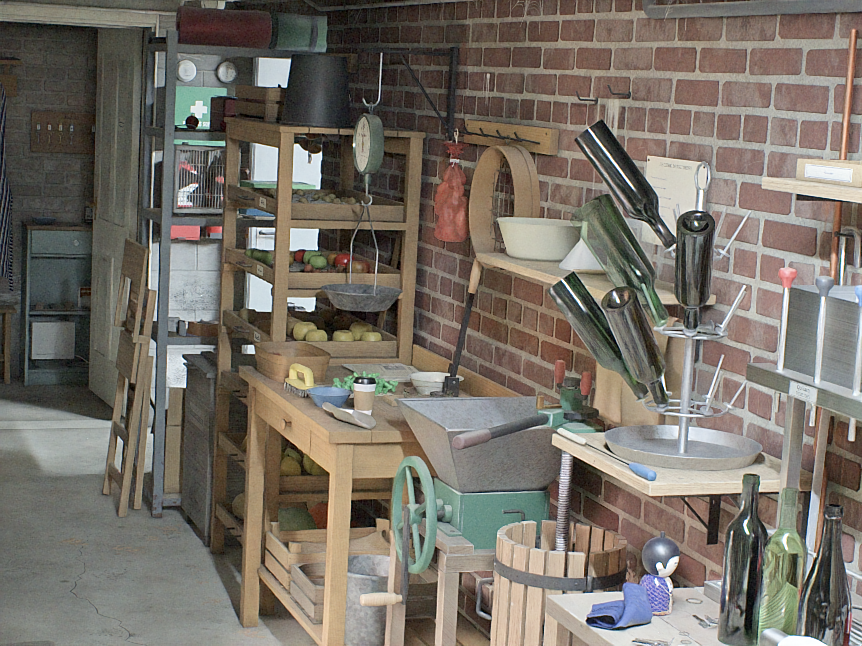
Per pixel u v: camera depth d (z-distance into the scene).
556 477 4.791
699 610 3.212
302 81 5.719
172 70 6.746
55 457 7.971
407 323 5.829
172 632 5.588
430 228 5.750
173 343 6.914
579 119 4.649
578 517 4.654
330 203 5.884
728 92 3.898
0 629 5.526
